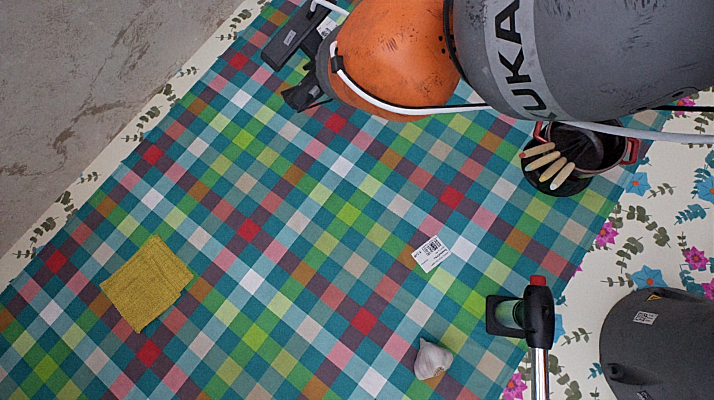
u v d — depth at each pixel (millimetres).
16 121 666
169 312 724
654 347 544
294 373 671
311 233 743
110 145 847
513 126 768
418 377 618
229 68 876
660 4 161
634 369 584
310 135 806
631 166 721
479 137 768
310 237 741
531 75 212
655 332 553
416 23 320
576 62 189
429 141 776
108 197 809
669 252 671
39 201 789
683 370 495
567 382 628
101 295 747
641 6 164
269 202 770
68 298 752
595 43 179
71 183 827
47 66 657
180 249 759
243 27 908
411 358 660
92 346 719
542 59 200
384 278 704
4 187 714
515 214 716
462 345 659
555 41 190
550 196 719
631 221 693
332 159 785
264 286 721
